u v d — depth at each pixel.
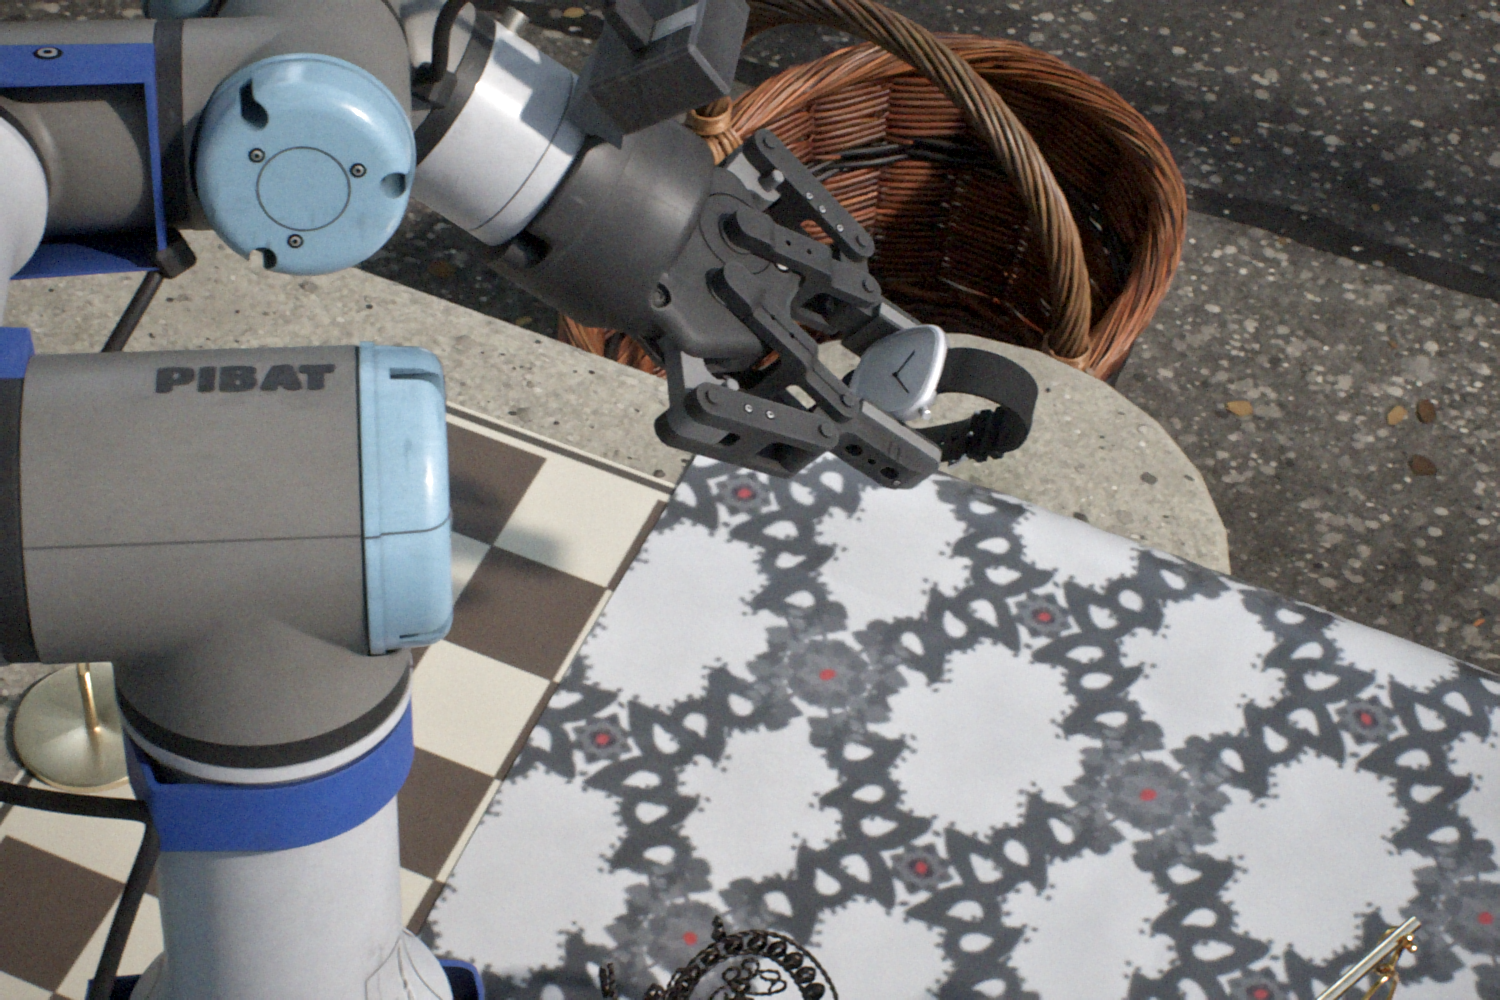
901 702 1.268
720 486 1.330
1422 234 2.497
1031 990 1.189
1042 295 2.363
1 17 2.558
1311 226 2.494
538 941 1.191
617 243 1.069
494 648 1.275
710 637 1.283
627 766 1.242
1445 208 2.516
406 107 0.972
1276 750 1.264
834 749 1.252
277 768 0.807
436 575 0.777
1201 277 2.454
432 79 1.035
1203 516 1.731
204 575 0.768
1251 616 1.303
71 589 0.766
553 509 1.321
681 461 1.341
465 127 1.049
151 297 0.968
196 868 0.839
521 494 1.325
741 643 1.282
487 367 1.367
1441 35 2.642
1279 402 2.379
